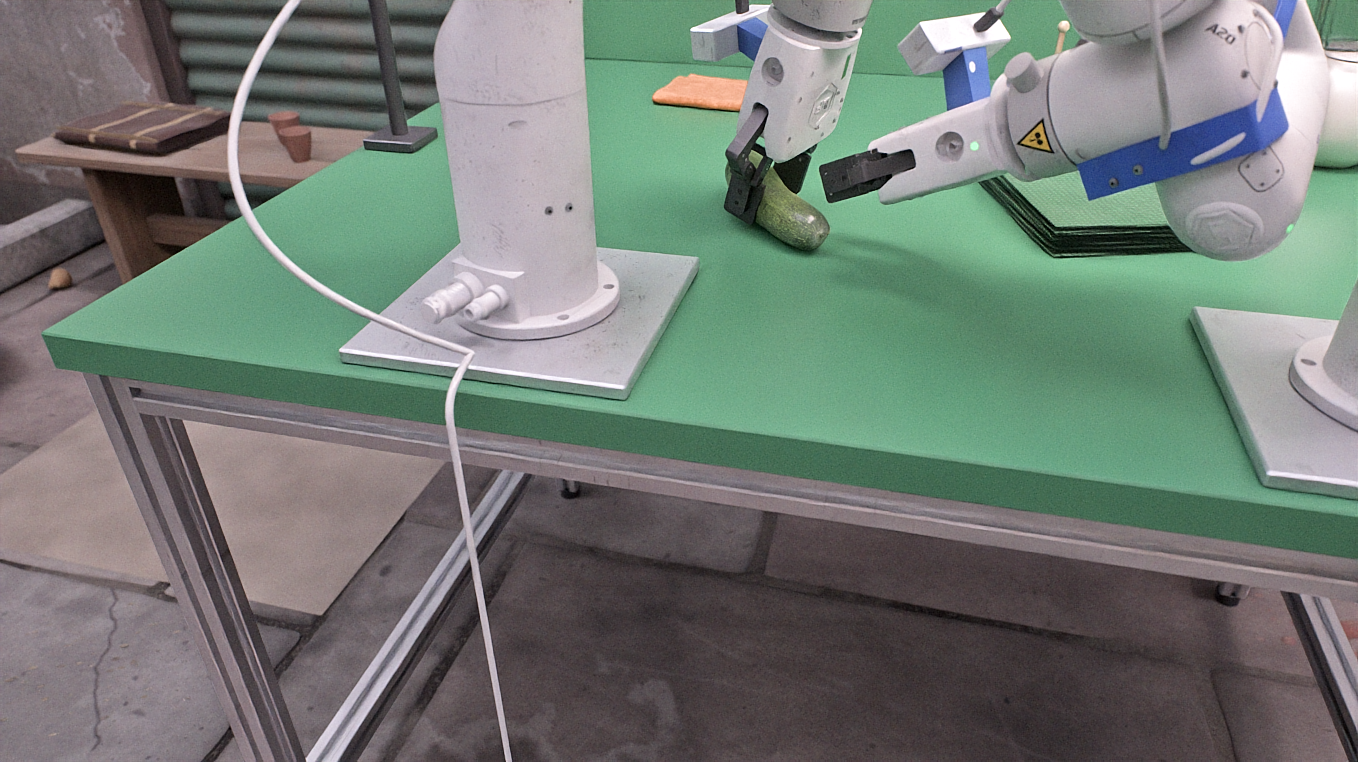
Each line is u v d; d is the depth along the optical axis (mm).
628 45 1344
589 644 1479
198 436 1963
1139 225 753
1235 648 1465
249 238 809
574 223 619
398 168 962
